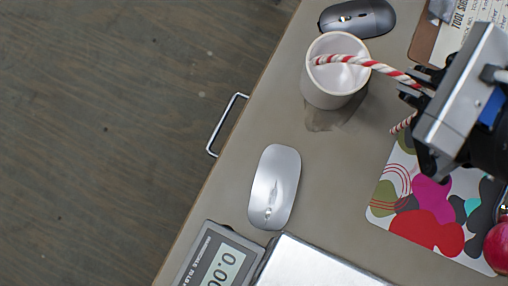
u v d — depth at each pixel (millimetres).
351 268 711
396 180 811
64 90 1768
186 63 1777
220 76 1772
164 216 1723
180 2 1800
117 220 1721
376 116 825
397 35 839
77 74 1774
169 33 1788
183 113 1759
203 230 775
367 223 807
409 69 521
